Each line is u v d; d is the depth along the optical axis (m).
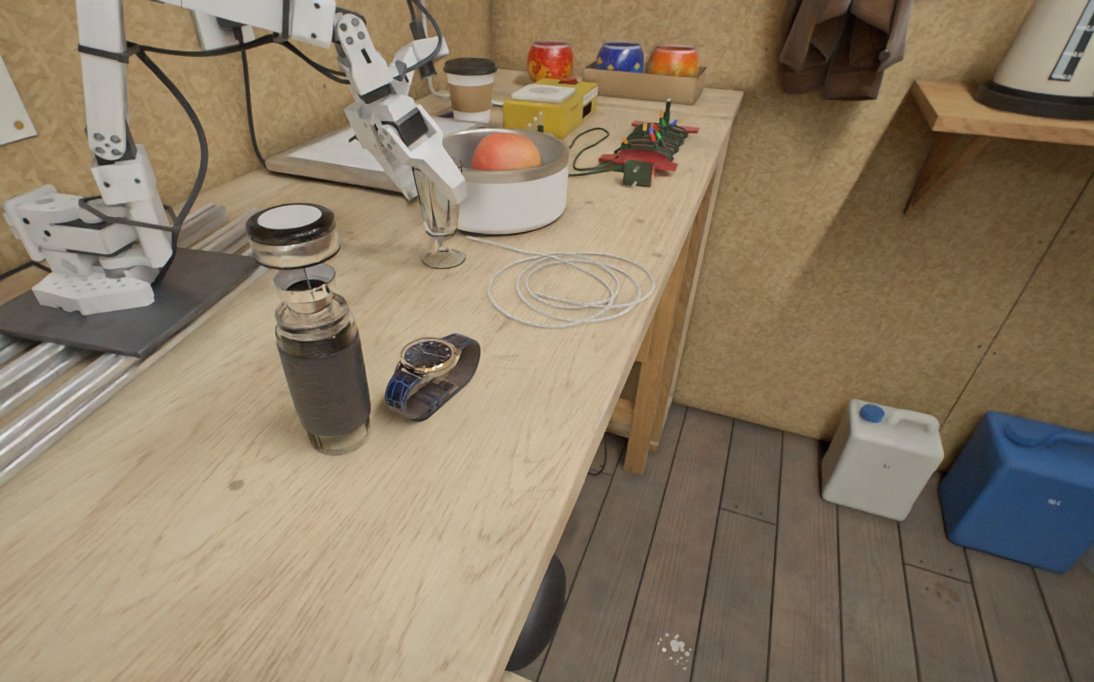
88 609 0.299
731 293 1.521
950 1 1.056
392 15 1.041
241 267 0.541
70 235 0.468
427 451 0.390
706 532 1.414
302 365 0.336
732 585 1.300
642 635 1.207
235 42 0.747
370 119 0.509
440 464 0.381
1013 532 1.311
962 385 1.424
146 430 0.405
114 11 0.389
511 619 0.297
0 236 0.567
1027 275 1.245
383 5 1.012
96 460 0.382
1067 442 1.275
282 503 0.355
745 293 1.507
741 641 1.199
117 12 0.391
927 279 1.324
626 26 1.276
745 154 1.326
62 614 0.297
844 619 1.239
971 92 1.040
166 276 0.527
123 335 0.451
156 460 0.382
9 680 0.271
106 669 0.275
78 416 0.407
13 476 0.370
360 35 0.460
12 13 0.535
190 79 0.712
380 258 0.615
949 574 1.327
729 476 1.559
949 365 1.410
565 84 1.059
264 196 0.752
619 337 0.500
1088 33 0.844
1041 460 1.232
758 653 1.179
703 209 1.203
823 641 1.200
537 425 0.412
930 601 1.273
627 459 1.543
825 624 1.230
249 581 0.312
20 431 0.374
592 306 0.539
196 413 0.419
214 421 0.412
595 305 0.538
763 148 1.305
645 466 1.585
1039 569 1.339
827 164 1.274
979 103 0.975
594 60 1.339
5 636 0.287
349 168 0.773
